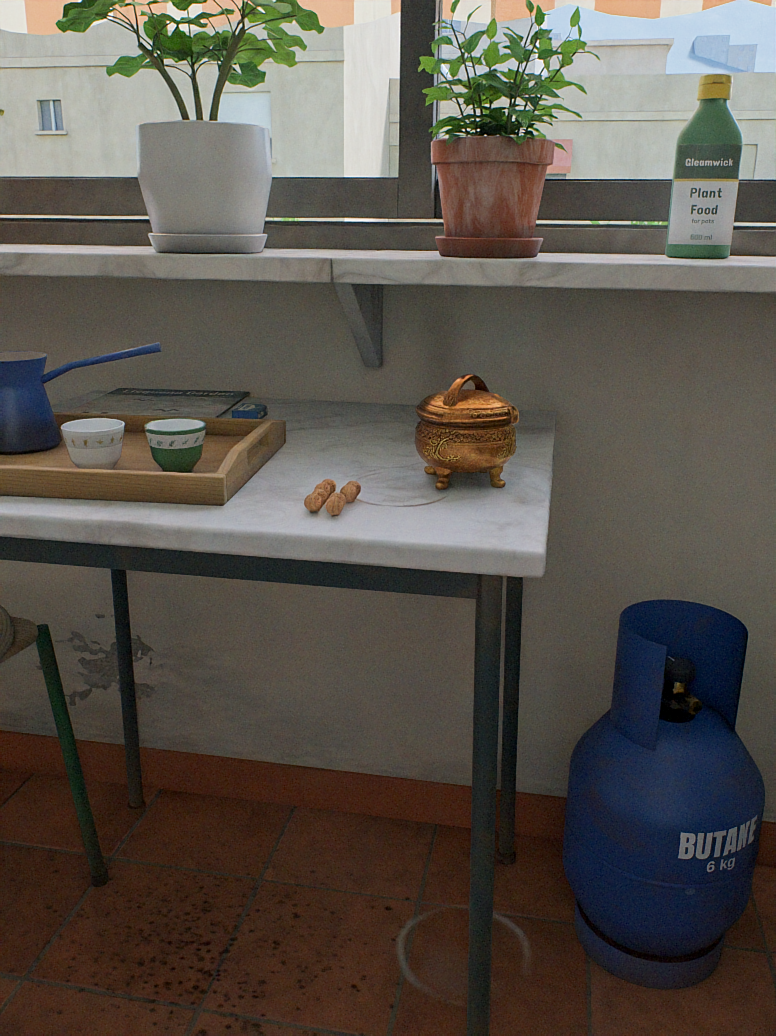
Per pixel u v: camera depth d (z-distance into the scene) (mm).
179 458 912
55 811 1606
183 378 1432
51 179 1420
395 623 1492
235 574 868
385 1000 1225
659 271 1012
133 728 1548
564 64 1072
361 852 1511
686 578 1378
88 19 1053
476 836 893
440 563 767
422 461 1026
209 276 1109
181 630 1572
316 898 1408
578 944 1323
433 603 1468
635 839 1163
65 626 1614
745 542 1345
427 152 1304
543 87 1041
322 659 1537
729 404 1290
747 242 1250
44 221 1454
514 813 1467
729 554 1354
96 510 843
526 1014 1206
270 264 1090
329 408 1308
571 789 1261
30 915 1367
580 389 1323
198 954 1299
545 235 1296
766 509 1324
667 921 1181
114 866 1474
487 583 816
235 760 1622
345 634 1515
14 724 1702
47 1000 1220
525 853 1512
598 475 1355
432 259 1055
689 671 1191
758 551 1345
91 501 869
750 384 1277
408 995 1234
